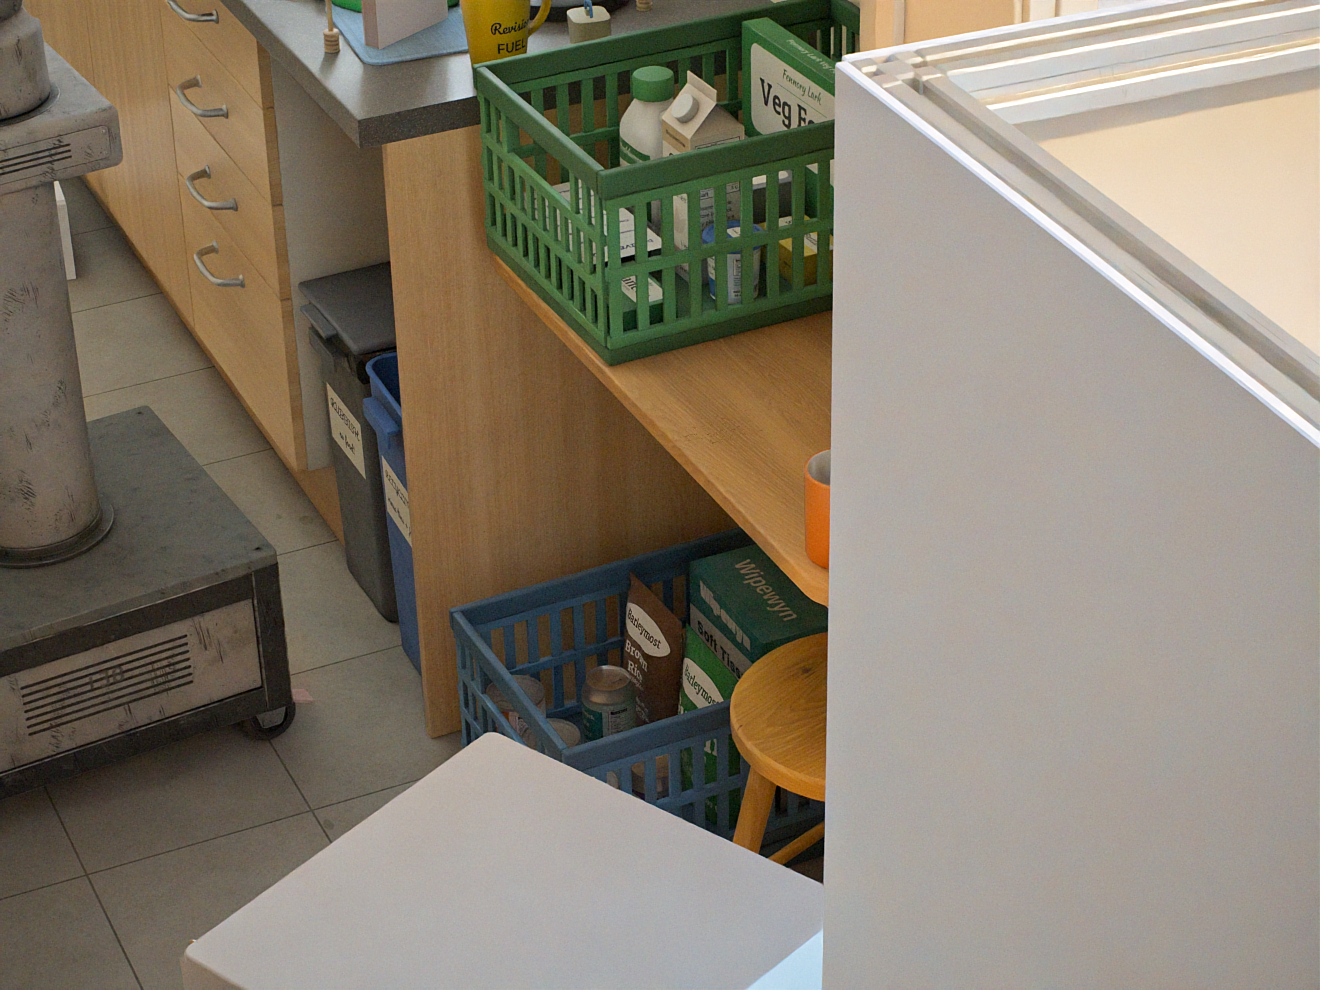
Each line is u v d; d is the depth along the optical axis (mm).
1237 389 929
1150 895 1067
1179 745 1020
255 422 4535
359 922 2505
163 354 4749
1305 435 897
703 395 3057
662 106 3253
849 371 1220
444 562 3670
